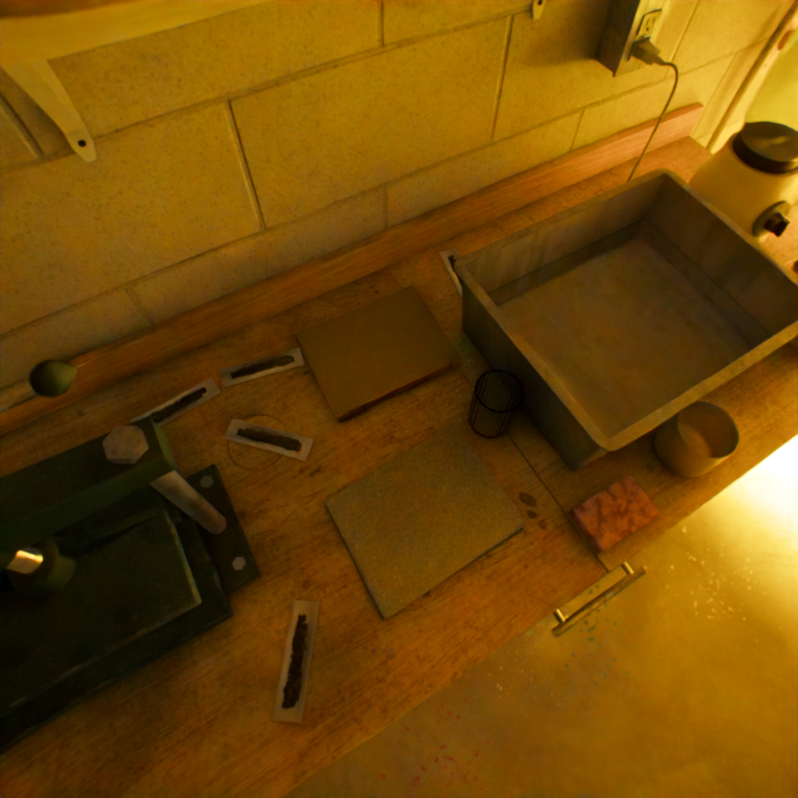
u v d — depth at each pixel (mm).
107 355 757
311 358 813
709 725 1311
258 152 660
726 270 818
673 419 711
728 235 792
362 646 632
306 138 680
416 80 699
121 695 602
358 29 604
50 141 525
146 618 521
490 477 727
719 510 1591
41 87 410
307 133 675
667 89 1001
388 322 850
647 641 1408
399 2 603
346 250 860
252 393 804
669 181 844
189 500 573
